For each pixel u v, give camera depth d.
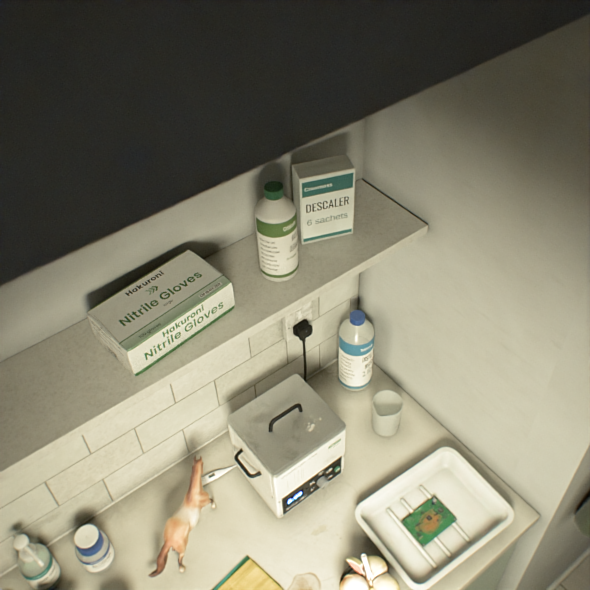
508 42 0.381
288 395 1.450
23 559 1.289
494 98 1.031
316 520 1.456
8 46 0.215
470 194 1.172
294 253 1.174
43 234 0.263
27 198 0.250
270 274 1.192
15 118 0.230
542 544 1.549
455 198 1.208
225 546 1.423
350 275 1.229
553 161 0.995
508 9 0.364
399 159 1.288
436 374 1.534
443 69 0.358
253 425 1.399
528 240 1.109
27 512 1.340
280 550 1.412
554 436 1.287
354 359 1.602
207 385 1.477
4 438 0.993
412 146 1.240
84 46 0.231
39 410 1.026
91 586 1.374
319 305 1.576
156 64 0.252
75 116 0.243
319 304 1.574
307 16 0.283
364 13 0.302
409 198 1.318
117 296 1.101
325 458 1.422
